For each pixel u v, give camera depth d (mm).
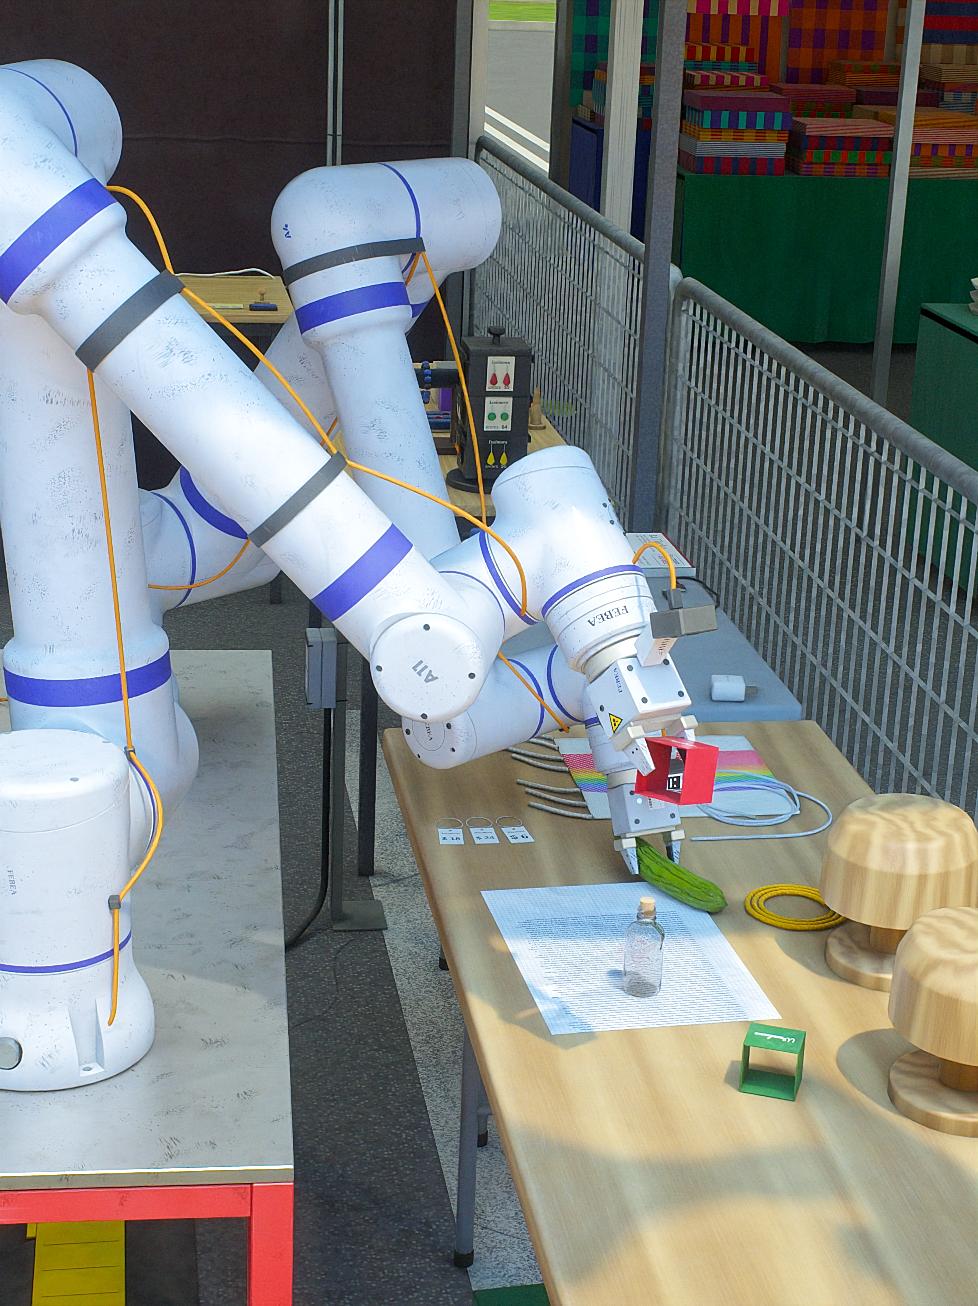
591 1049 2168
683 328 4118
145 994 2091
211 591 2966
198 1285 3048
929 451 2830
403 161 2579
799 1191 1943
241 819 2611
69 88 1974
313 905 4202
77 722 2099
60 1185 1887
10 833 1948
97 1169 1890
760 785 2833
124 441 2077
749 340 3634
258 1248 1928
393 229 2503
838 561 3232
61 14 6147
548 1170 1958
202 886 2432
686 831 2689
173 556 2880
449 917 2435
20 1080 2000
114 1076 2038
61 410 2025
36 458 2038
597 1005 2254
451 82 6375
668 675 2005
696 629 1934
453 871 2551
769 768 2898
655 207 3918
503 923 2426
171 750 2171
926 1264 1847
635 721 1982
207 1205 1911
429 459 2504
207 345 1882
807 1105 2083
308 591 1923
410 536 2488
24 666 2100
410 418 2494
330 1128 3447
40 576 2074
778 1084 2115
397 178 2528
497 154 6031
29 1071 1998
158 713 2143
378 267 2476
